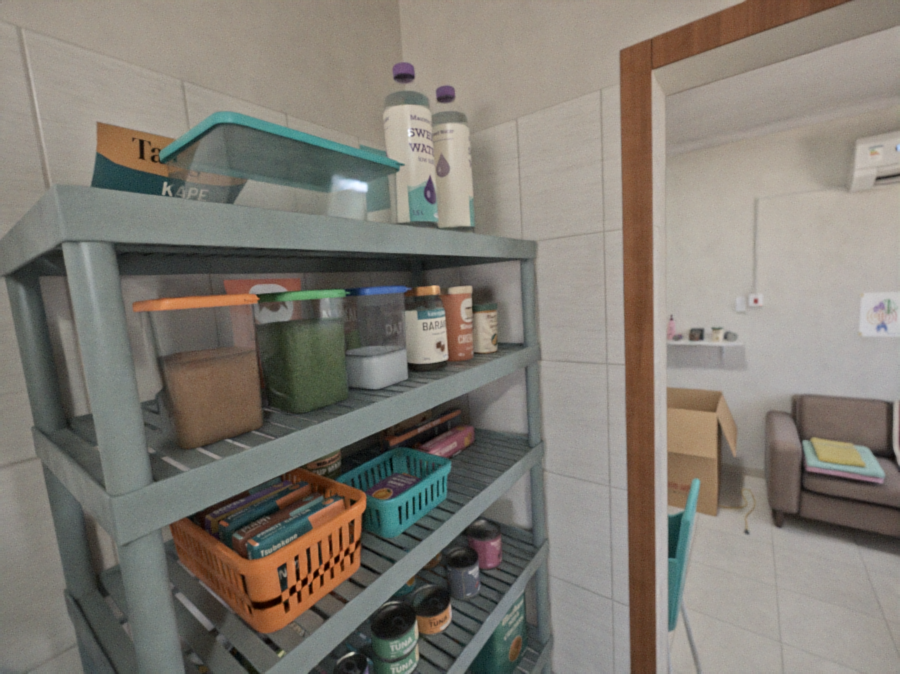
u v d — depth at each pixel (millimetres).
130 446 337
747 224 3052
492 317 935
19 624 559
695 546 2479
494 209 1042
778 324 3023
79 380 606
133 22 651
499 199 1030
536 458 983
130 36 648
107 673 451
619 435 929
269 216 429
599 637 1030
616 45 824
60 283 587
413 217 719
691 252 3293
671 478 2895
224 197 588
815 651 1757
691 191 3236
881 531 2274
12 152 547
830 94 2461
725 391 3284
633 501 924
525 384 1058
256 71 813
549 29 899
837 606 1978
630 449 912
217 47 754
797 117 2767
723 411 2889
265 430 496
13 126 547
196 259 719
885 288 2666
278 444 441
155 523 350
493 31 978
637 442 901
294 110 882
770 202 2955
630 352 884
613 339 908
